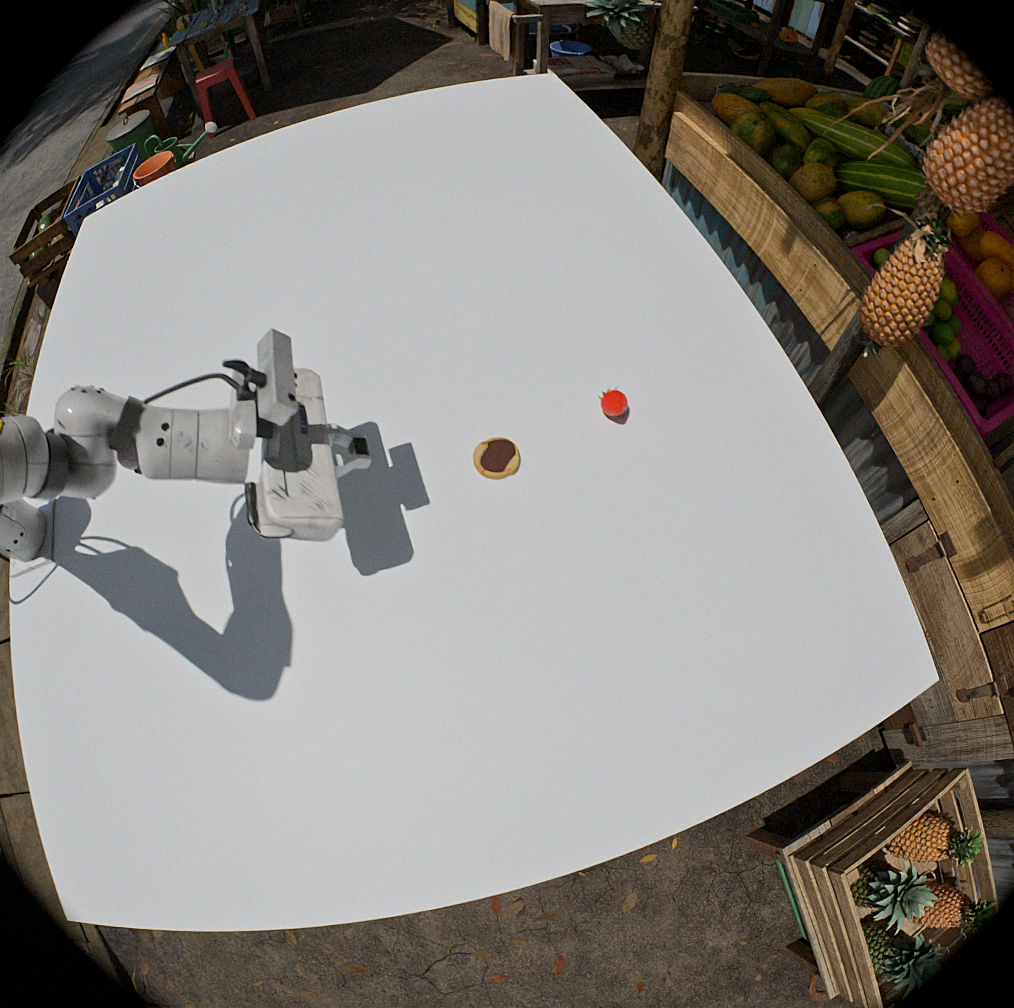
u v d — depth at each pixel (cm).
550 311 78.8
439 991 105.5
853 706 56.7
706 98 143.1
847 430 122.1
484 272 82.0
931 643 104.5
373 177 93.5
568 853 51.2
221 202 93.3
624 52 298.2
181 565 63.2
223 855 49.0
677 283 81.8
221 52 343.6
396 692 58.1
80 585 61.4
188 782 52.4
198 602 61.4
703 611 61.9
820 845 91.8
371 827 51.9
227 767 53.6
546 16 185.9
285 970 104.6
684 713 57.3
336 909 47.5
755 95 128.4
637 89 269.4
